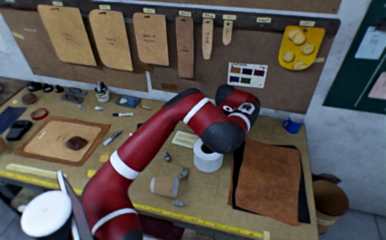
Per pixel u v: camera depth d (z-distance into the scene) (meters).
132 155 0.713
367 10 1.027
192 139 1.406
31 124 1.509
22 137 1.442
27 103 1.651
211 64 1.400
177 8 1.203
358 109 1.351
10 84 1.846
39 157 1.325
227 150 0.682
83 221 0.564
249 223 1.050
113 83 1.700
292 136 1.415
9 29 1.601
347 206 1.651
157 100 1.677
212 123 0.679
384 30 1.053
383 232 1.859
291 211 1.076
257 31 1.206
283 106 1.473
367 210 1.962
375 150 1.532
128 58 1.452
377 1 0.993
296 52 1.176
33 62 1.757
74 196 0.591
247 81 1.412
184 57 1.352
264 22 1.129
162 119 0.701
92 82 1.745
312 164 1.761
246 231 1.026
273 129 1.458
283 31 1.175
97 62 1.605
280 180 1.191
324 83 1.311
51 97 1.720
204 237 1.605
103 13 1.292
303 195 1.134
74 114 1.584
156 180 1.121
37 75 1.850
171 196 1.101
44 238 0.417
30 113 1.598
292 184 1.174
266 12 1.142
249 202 1.110
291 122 1.380
